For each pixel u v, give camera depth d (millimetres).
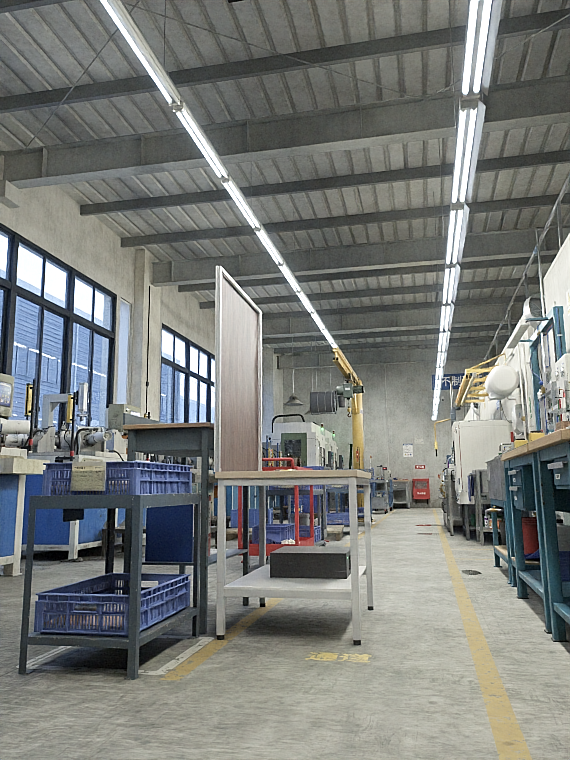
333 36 6278
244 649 2678
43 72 6782
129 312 11487
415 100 7035
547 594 2956
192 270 11869
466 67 3034
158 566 5573
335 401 17150
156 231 11025
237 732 1774
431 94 6936
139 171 7699
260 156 7376
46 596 2430
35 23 6077
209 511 3392
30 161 8034
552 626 2804
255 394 3799
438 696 2061
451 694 2080
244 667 2411
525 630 2988
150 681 2251
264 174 9002
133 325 11532
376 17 6034
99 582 2881
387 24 6126
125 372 11248
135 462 2443
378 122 7117
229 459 3213
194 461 9605
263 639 2850
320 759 1594
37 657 2596
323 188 9094
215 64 6671
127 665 2286
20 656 2378
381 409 20489
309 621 3221
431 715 1892
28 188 8601
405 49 6240
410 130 7020
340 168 8856
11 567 5081
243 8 5904
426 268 12703
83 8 5892
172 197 9593
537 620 3208
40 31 6182
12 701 2062
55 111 7474
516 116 6791
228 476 2959
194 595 2940
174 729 1802
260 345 3909
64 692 2144
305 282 13243
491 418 8244
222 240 11410
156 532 3173
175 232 11004
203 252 11946
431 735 1741
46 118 7613
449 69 6837
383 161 8680
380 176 8940
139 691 2142
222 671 2362
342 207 10129
